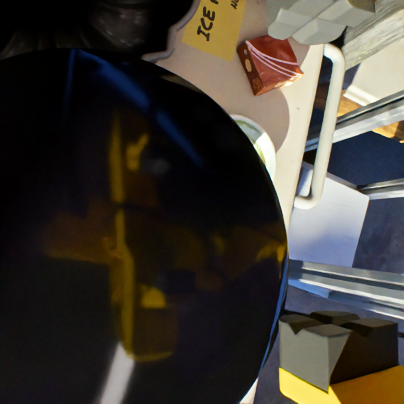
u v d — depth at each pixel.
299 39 0.090
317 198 0.472
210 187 0.120
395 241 1.526
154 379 0.111
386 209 1.522
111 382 0.108
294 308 1.373
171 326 0.114
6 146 0.104
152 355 0.111
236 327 0.120
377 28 0.768
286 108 0.448
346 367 0.067
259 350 0.121
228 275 0.120
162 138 0.117
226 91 0.427
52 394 0.103
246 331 0.120
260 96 0.439
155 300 0.113
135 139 0.114
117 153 0.112
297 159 0.449
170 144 0.117
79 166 0.109
